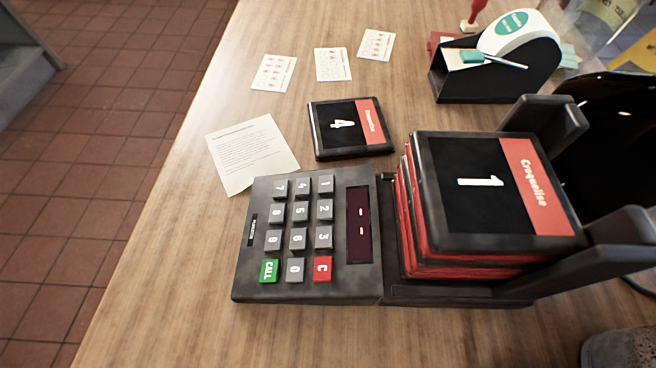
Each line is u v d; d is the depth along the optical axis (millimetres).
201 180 332
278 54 465
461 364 239
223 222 304
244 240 276
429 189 191
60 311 1078
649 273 284
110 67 1858
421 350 244
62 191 1356
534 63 354
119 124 1592
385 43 485
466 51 332
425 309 262
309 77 435
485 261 196
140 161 1459
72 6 2250
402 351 243
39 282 1135
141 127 1583
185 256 284
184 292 266
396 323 255
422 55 471
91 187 1371
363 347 245
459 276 224
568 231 176
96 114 1630
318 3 556
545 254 174
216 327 250
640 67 1972
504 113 402
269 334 248
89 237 1237
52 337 1032
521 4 570
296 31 502
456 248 171
